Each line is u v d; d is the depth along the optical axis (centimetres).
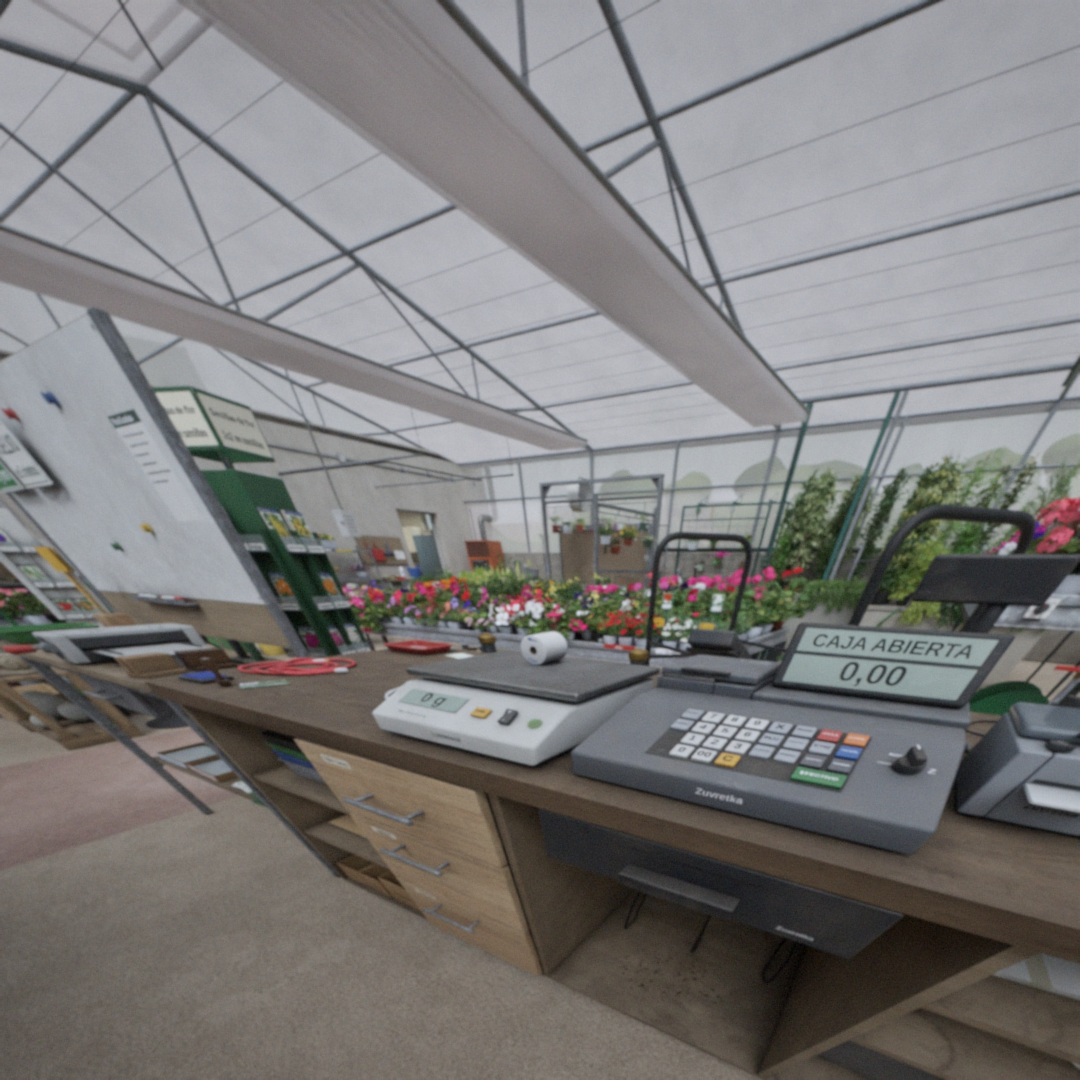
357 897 144.1
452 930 113.8
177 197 337.9
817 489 544.6
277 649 510.9
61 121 288.3
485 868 69.1
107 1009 106.9
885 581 413.1
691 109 249.8
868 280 343.6
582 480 653.7
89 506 102.8
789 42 219.5
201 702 73.7
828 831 35.7
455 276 382.9
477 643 312.7
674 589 319.9
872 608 422.9
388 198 320.2
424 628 327.8
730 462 609.8
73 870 154.3
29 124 287.3
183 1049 98.4
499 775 46.4
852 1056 82.4
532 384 527.3
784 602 309.2
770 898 40.1
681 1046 100.8
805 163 269.7
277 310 351.6
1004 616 155.1
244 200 334.4
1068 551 148.9
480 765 48.6
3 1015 105.1
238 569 93.6
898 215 293.5
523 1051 99.2
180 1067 94.9
